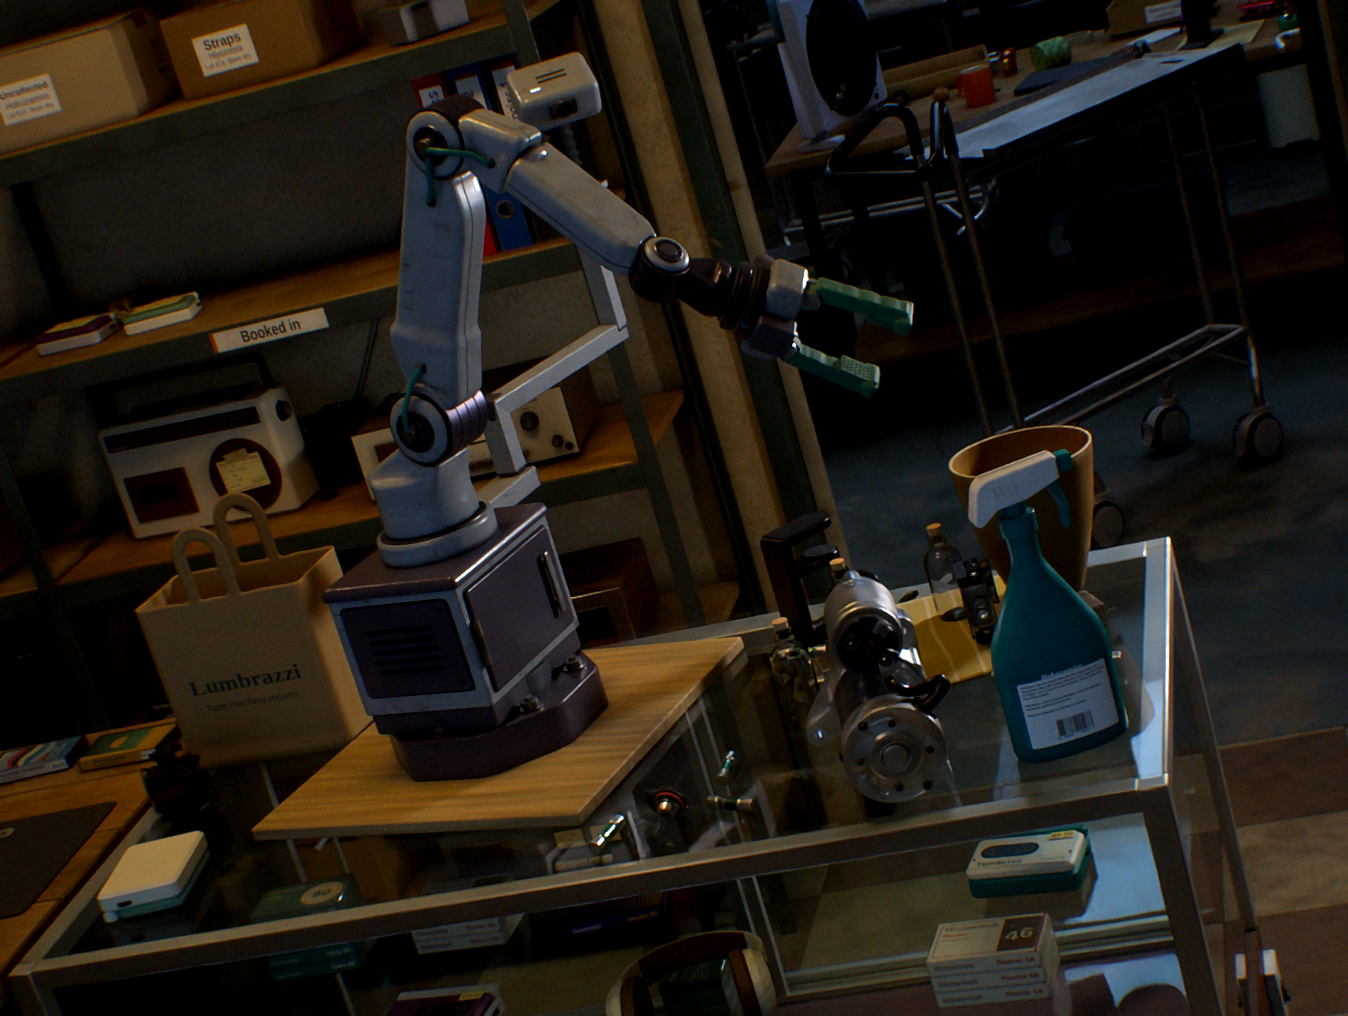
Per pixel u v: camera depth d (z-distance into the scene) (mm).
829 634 2190
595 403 4077
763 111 8124
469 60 3606
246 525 4082
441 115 2235
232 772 2928
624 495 4246
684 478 4213
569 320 4146
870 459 6407
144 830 2642
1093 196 8598
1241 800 4050
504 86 3661
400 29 3663
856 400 6526
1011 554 2118
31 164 3796
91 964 2349
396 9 3644
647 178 4030
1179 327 6764
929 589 2669
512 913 2239
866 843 2145
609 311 2827
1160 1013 2625
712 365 4128
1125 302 6366
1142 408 6173
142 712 4473
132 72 3797
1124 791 2082
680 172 4016
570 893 2220
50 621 4329
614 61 3968
